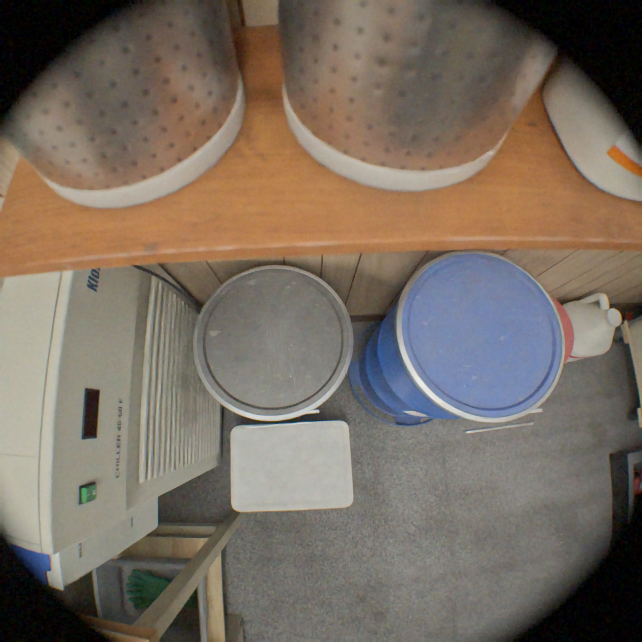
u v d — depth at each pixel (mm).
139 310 687
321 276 974
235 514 1208
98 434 488
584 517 1233
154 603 564
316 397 732
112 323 550
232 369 754
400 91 168
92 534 438
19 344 419
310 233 238
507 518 1245
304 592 1177
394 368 781
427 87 161
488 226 241
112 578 968
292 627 1139
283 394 739
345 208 244
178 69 173
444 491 1279
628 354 1427
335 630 1135
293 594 1175
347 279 1003
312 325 783
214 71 199
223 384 745
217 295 796
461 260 717
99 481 476
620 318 1075
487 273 714
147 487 663
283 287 808
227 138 249
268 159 256
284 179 251
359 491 1282
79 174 205
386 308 1311
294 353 764
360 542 1229
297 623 1143
